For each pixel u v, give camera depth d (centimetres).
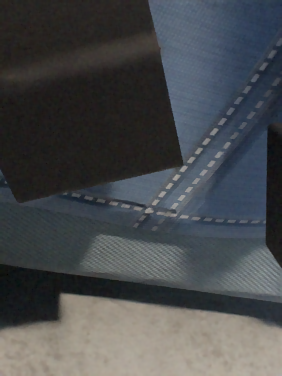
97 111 11.5
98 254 20.7
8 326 21.7
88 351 22.1
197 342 24.0
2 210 18.8
